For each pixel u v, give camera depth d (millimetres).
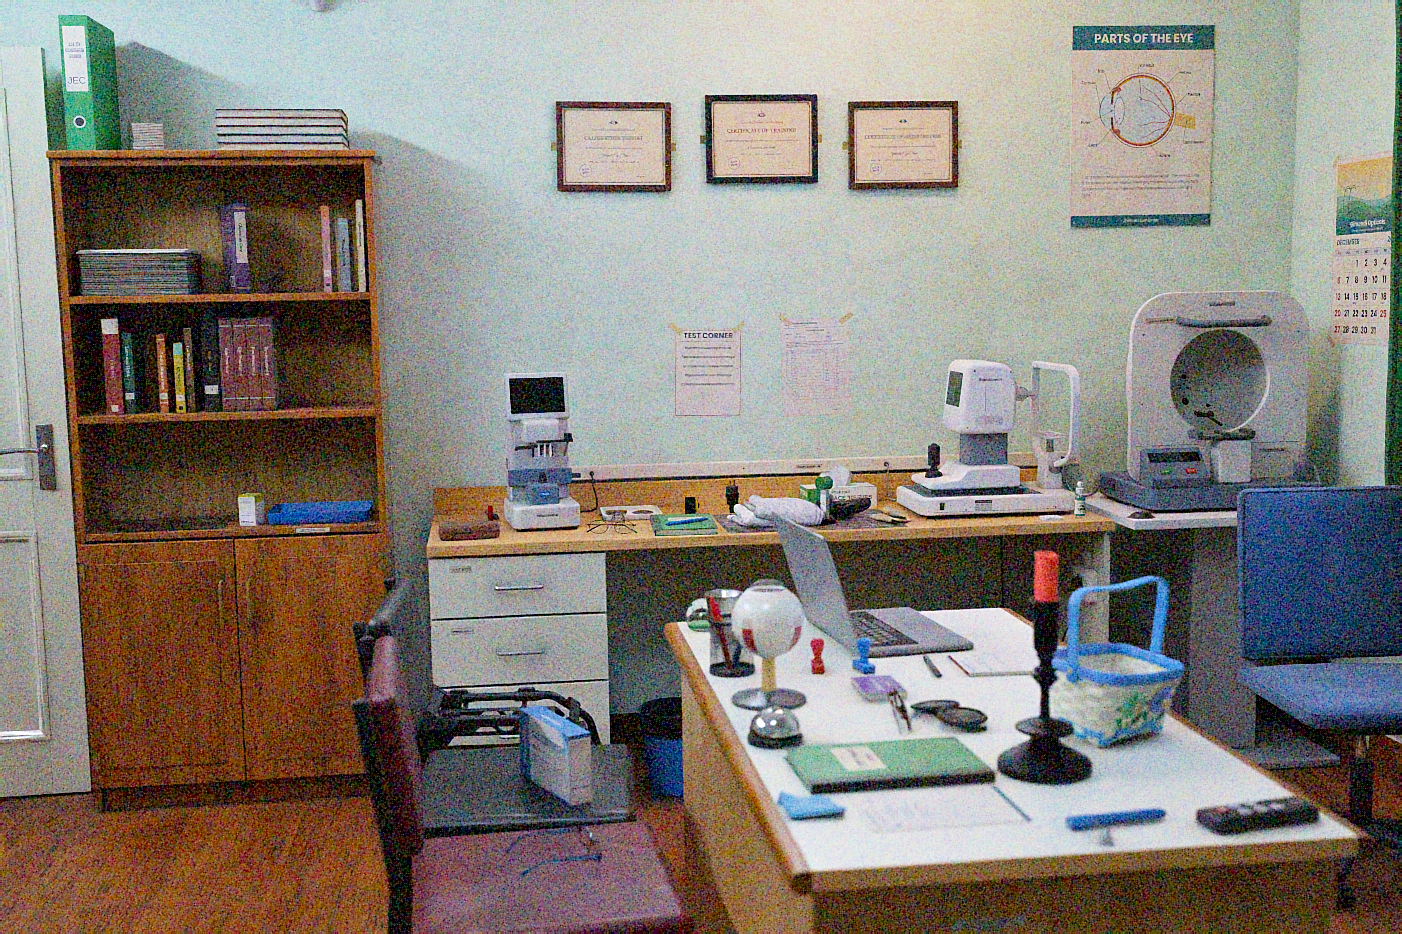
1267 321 4419
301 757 4328
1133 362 4463
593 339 4614
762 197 4627
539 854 2577
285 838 4075
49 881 3812
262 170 4328
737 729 2394
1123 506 4536
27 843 4075
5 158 4215
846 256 4681
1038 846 1888
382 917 3558
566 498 4389
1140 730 2299
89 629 4215
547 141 4526
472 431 4601
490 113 4496
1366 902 3559
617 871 2498
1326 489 3887
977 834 1931
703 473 4672
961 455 4521
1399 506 3894
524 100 4503
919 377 4757
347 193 4444
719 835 2644
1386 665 3855
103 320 4175
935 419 4779
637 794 4373
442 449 4596
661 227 4599
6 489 4326
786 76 4592
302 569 4265
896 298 4717
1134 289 4811
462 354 4569
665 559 4724
